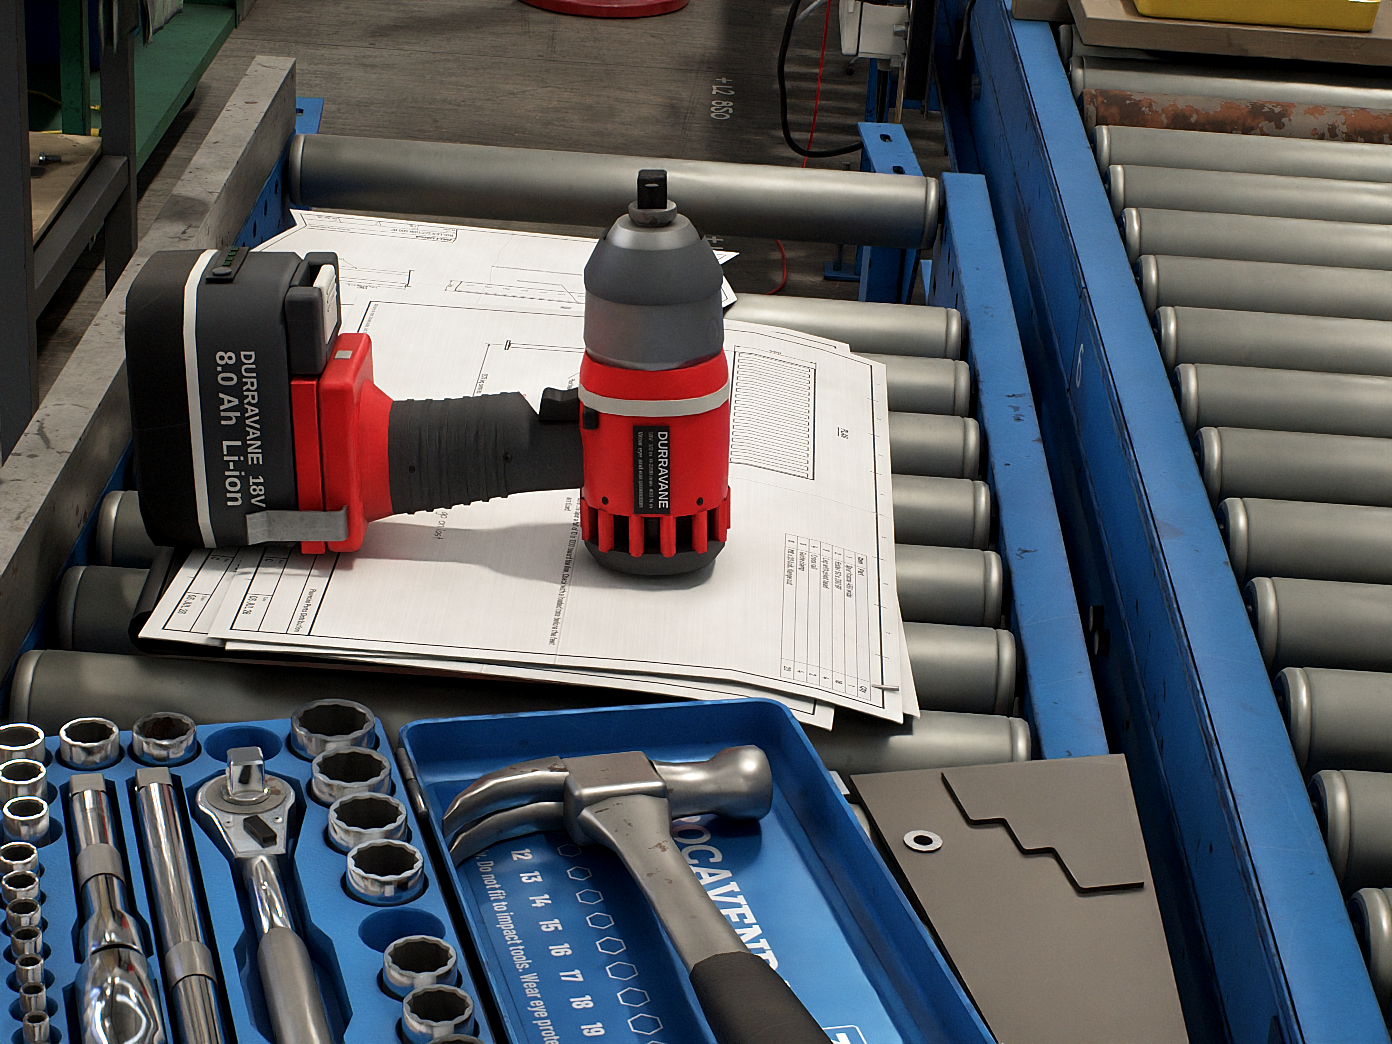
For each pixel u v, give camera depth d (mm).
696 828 1122
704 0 5429
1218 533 1290
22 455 1316
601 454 1242
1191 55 2066
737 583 1277
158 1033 913
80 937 968
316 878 1012
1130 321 1536
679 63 5018
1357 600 1225
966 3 2490
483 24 5170
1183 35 1977
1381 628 1219
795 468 1408
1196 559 1263
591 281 1224
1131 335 1516
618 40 5130
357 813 1049
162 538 1262
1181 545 1276
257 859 1021
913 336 1674
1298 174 1835
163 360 1220
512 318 1558
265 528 1245
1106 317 1539
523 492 1273
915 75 2663
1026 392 1598
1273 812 1063
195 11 4509
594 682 1186
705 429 1238
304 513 1242
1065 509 1801
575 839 1093
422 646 1200
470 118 4639
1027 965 1050
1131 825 1143
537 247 1738
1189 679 1169
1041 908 1086
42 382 3520
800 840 1120
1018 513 1447
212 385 1224
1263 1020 982
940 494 1449
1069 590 1368
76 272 3877
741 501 1358
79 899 1014
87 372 1411
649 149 4549
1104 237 1662
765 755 1120
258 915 992
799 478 1398
